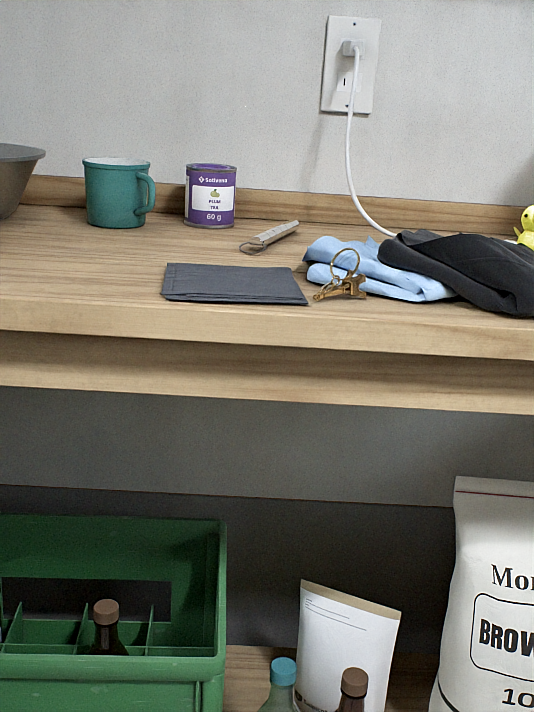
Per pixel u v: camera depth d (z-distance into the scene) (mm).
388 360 734
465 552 990
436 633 1373
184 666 875
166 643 1215
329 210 1107
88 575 1167
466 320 703
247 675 1239
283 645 1376
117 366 732
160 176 1110
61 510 1280
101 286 728
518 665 977
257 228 1046
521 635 966
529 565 966
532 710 994
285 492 1280
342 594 1125
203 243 934
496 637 976
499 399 749
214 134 1092
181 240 942
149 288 732
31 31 1045
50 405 1223
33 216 1020
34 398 1219
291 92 1075
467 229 1119
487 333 692
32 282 725
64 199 1097
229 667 1253
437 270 735
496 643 979
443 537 1308
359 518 1294
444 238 744
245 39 1052
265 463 1262
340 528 1299
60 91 1070
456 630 1006
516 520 997
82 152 1097
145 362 731
